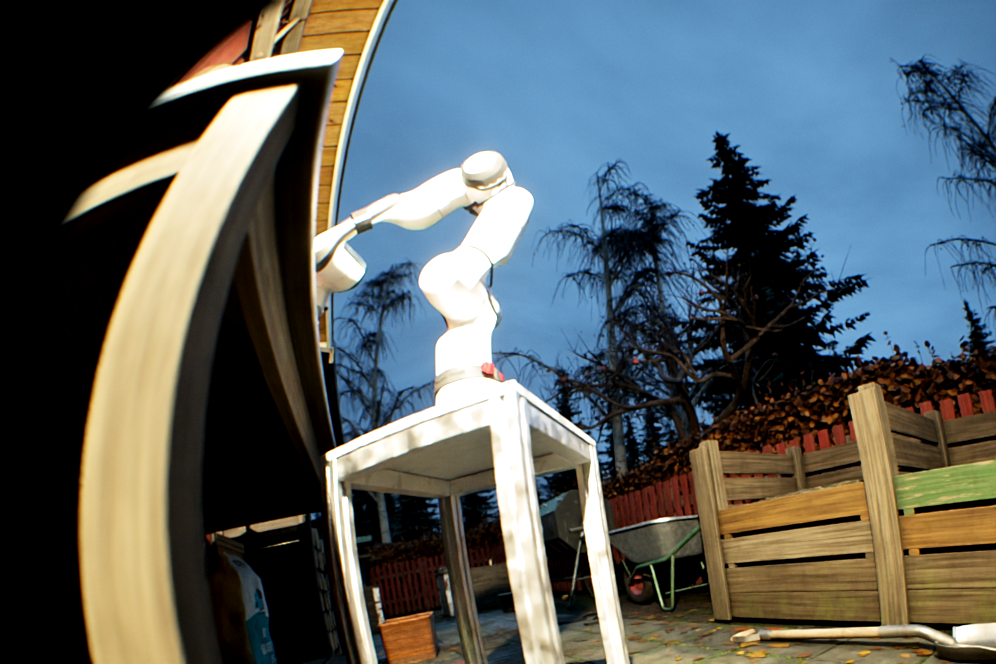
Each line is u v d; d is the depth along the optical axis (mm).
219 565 612
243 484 830
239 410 500
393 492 762
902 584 1460
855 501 1580
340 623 596
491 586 5778
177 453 107
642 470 5251
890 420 1548
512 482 552
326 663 984
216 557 1015
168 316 80
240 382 428
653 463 4812
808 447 2659
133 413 78
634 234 7785
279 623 1364
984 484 1186
